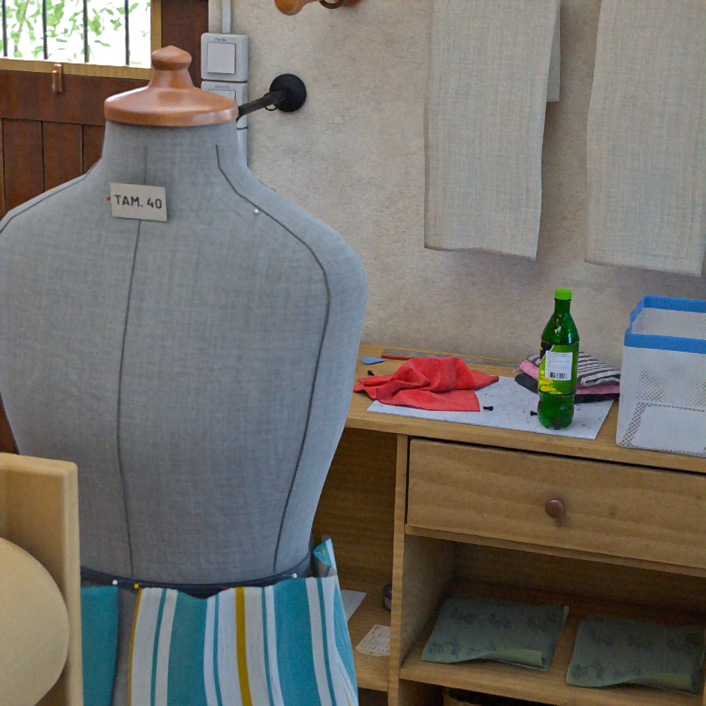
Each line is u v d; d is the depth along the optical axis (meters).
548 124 2.920
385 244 3.073
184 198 1.377
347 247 1.409
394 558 2.755
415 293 3.082
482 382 2.851
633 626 2.979
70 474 1.123
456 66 2.833
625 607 3.066
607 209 2.820
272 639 1.448
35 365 1.416
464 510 2.673
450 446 2.650
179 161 1.376
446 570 3.102
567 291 2.594
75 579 1.150
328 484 3.209
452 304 3.067
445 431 2.651
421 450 2.666
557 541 2.639
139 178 1.381
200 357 1.365
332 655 1.477
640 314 2.736
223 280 1.363
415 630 2.902
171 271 1.369
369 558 3.228
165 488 1.398
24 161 3.450
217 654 1.442
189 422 1.372
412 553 2.812
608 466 2.580
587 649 2.885
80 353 1.389
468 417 2.701
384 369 2.951
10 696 1.054
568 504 2.616
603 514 2.603
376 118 3.011
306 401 1.394
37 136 3.425
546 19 2.770
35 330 1.414
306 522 1.477
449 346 3.092
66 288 1.398
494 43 2.804
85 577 1.470
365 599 3.138
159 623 1.447
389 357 3.012
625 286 2.959
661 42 2.714
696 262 2.807
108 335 1.380
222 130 1.391
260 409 1.377
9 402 1.457
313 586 1.465
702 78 2.722
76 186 1.425
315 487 1.460
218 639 1.441
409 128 2.998
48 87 3.379
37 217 1.430
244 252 1.366
